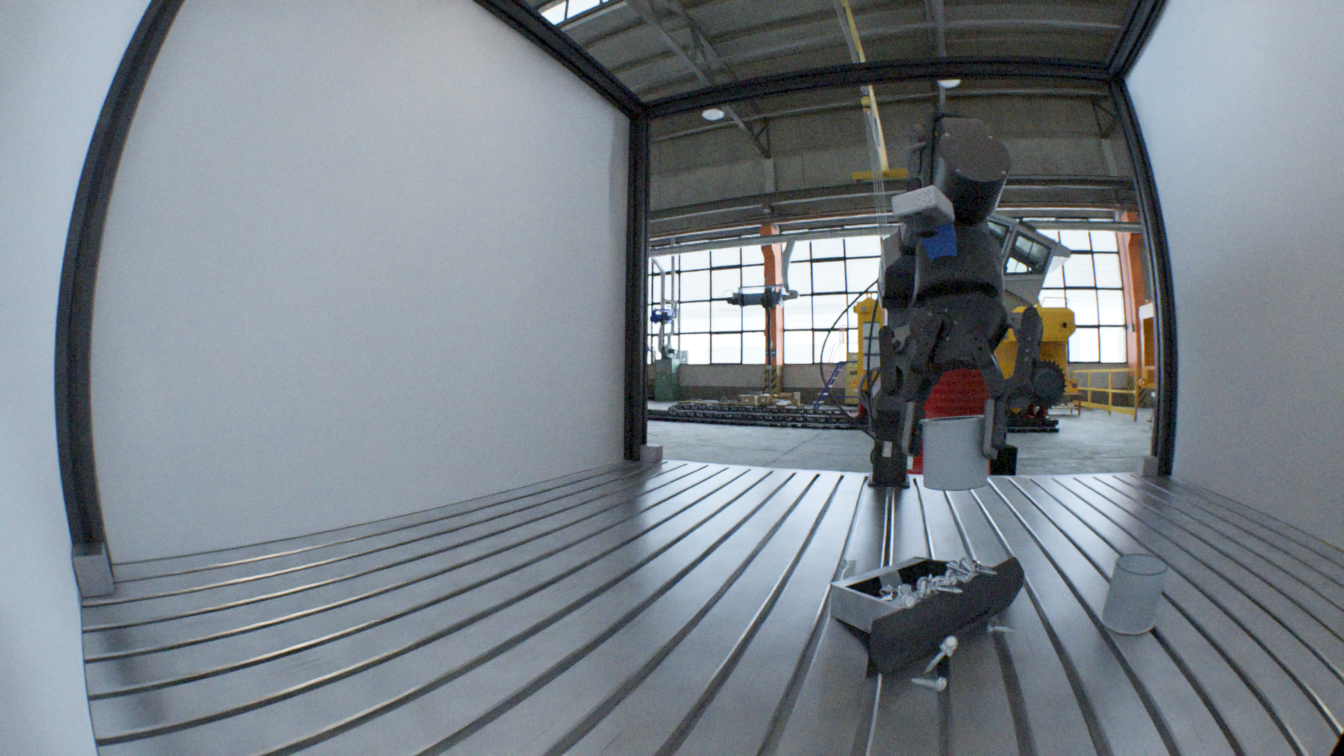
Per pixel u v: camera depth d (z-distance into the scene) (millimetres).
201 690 150
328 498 478
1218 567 204
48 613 72
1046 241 6622
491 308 732
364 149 511
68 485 181
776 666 273
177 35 250
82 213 191
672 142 17962
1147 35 400
